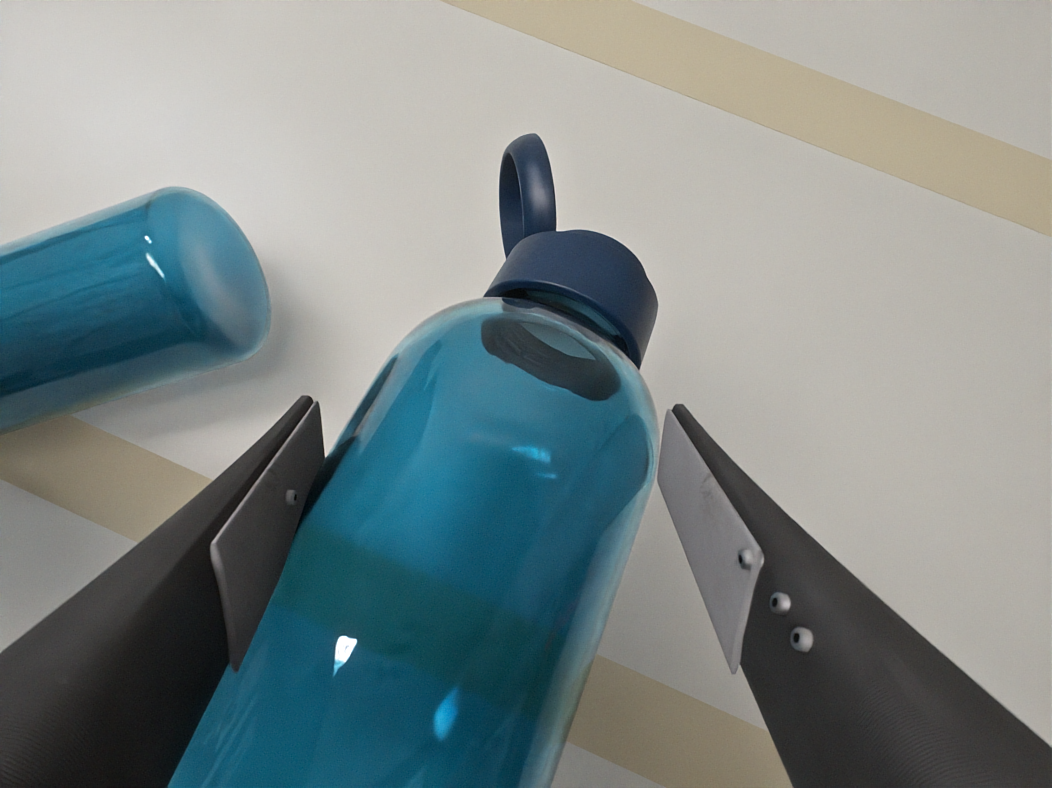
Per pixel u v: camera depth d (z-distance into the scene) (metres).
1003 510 0.300
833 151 0.327
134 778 0.070
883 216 0.322
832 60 0.334
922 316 0.314
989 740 0.060
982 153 0.326
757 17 0.338
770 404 0.308
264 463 0.110
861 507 0.301
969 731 0.061
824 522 0.300
